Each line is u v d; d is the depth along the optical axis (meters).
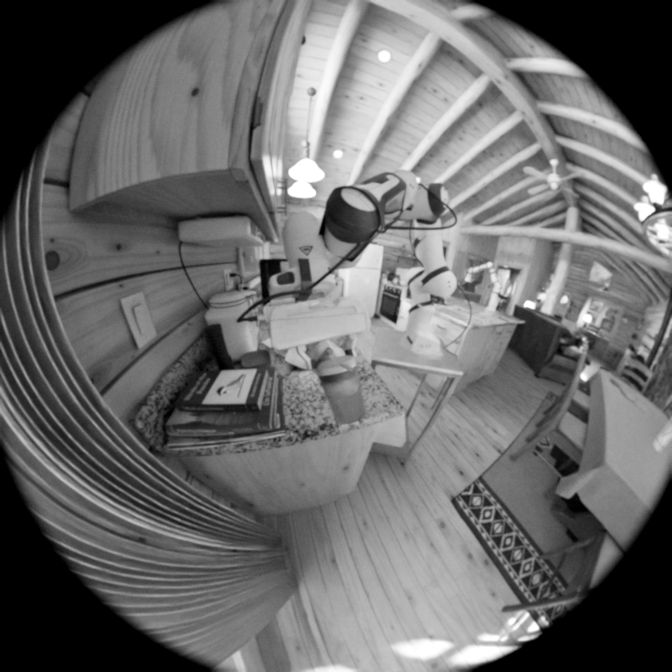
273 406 0.348
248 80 0.075
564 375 1.578
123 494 0.074
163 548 0.072
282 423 0.335
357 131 1.596
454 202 2.871
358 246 0.257
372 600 0.294
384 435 0.975
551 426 0.651
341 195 0.206
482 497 0.692
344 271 3.457
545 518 0.395
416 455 1.049
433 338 0.711
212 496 0.381
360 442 0.461
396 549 0.521
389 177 0.267
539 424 1.077
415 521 0.648
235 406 0.287
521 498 0.593
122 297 0.197
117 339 0.182
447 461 0.981
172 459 0.262
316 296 0.325
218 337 0.402
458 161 1.845
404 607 0.242
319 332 0.281
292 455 0.383
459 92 0.772
